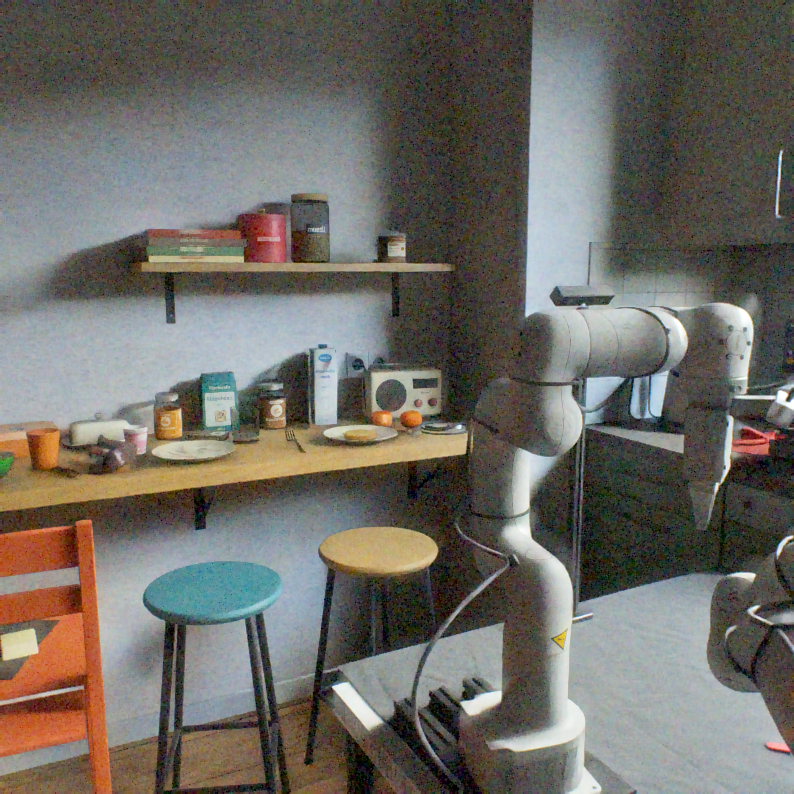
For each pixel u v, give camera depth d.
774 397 0.889
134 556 2.147
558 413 0.825
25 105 1.868
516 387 0.841
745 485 1.742
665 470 2.012
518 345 0.840
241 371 2.209
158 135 2.016
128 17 1.942
